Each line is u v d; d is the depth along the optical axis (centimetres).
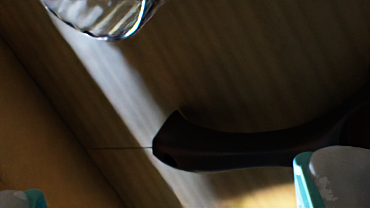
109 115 55.7
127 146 57.0
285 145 41.8
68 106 58.2
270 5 40.2
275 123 45.9
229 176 52.0
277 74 43.1
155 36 47.1
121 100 53.6
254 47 42.8
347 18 37.8
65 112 59.0
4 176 56.4
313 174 12.1
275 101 44.6
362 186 11.7
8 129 56.9
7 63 57.2
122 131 56.1
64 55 54.1
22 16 54.0
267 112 45.7
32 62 57.1
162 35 46.6
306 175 12.2
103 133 57.8
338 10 37.8
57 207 58.9
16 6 53.6
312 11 38.8
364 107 38.4
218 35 43.8
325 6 38.1
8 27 55.9
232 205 54.1
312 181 12.1
